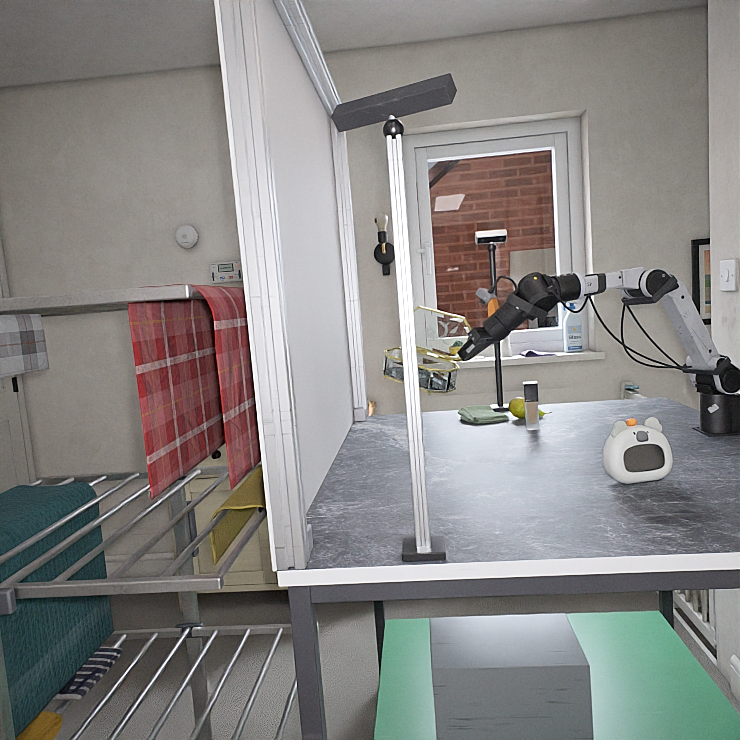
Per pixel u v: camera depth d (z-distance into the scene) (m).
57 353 3.025
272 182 0.832
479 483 1.192
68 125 2.892
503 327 1.339
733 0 1.669
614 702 1.568
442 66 2.732
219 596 2.833
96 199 2.922
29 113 2.900
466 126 2.824
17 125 2.911
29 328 1.366
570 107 2.710
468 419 1.750
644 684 1.628
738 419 1.406
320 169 1.579
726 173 1.757
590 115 2.708
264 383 0.839
